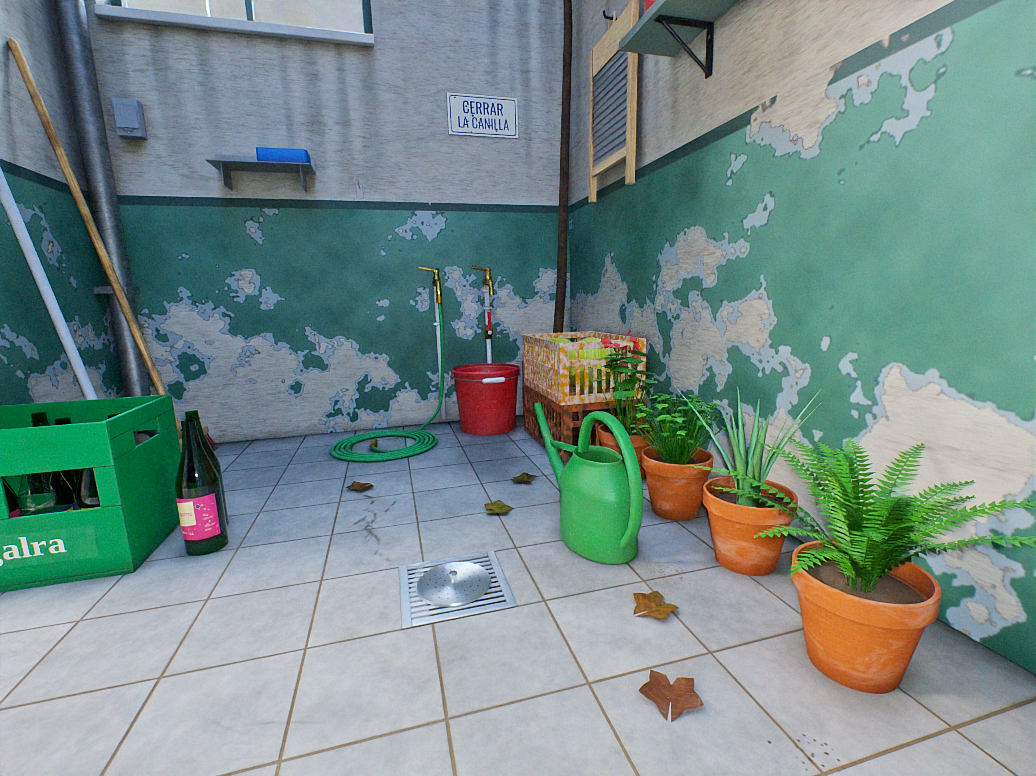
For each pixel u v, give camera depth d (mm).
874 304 857
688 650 740
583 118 1968
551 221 2176
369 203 1962
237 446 1904
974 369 717
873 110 832
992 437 702
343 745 598
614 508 961
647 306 1599
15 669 741
